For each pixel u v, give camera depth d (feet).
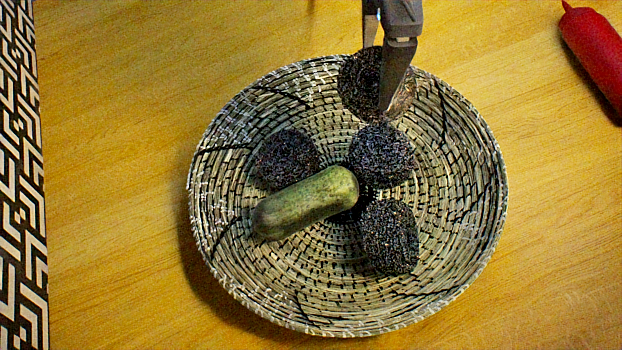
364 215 2.457
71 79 3.745
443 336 2.375
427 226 2.609
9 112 3.226
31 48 3.928
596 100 2.829
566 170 2.659
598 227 2.493
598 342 2.263
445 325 2.396
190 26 3.787
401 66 1.951
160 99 3.466
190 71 3.546
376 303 2.435
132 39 3.840
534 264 2.458
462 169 2.684
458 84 3.048
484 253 2.334
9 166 2.987
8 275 2.612
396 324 2.244
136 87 3.571
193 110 3.356
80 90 3.667
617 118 2.754
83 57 3.844
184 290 2.728
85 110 3.554
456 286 2.282
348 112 3.067
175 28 3.808
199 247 2.611
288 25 3.586
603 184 2.591
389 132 2.740
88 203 3.143
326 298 2.525
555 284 2.400
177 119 3.344
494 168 2.539
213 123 3.005
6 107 3.215
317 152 2.867
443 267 2.449
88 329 2.733
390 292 2.474
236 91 3.366
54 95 3.693
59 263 2.970
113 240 2.973
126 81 3.621
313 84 3.113
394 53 1.892
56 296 2.869
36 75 3.818
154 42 3.774
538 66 3.007
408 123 2.937
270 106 3.104
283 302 2.494
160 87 3.524
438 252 2.532
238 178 2.959
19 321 2.568
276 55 3.461
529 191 2.638
